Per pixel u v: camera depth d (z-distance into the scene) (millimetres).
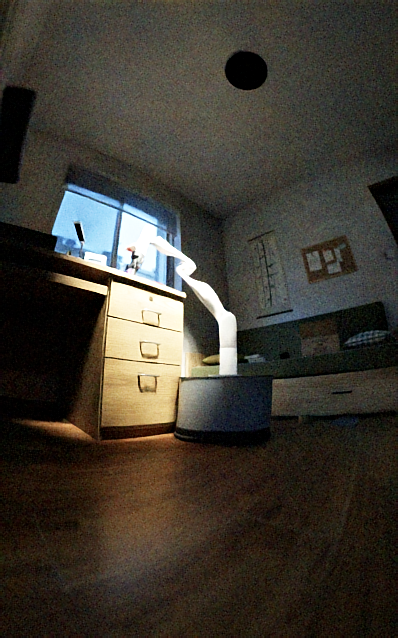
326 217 1696
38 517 263
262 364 1469
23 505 287
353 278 1459
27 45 601
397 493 163
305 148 1465
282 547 173
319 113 1006
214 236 2890
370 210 1236
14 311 1283
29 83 1013
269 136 1491
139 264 1239
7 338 1232
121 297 1036
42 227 1549
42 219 1554
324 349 1188
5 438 658
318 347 1227
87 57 870
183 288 2313
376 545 95
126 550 213
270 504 308
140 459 676
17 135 260
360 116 813
